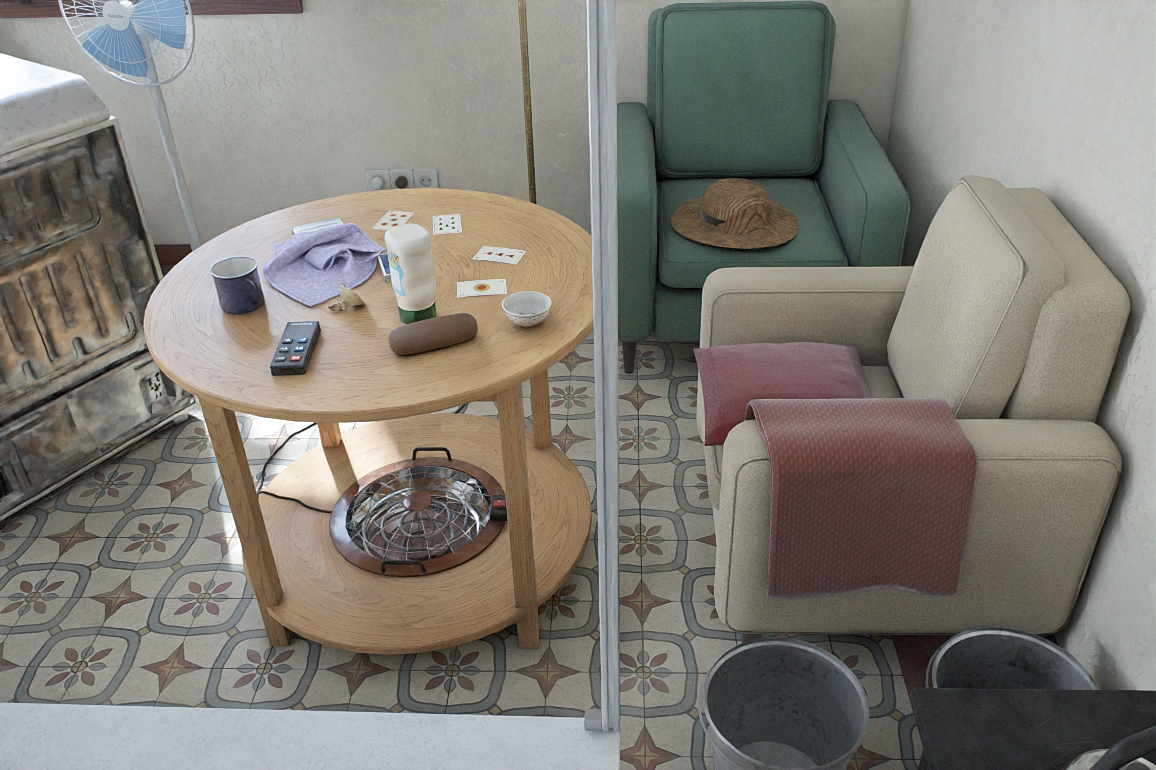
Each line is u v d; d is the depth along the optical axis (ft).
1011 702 3.766
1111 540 5.948
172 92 10.945
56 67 10.832
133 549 8.026
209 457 8.989
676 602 7.421
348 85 10.839
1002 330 5.741
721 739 5.459
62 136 7.608
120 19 9.088
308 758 3.681
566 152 11.183
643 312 9.306
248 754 3.701
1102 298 5.548
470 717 3.813
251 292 6.167
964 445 5.628
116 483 8.717
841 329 7.416
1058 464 5.674
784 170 10.240
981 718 3.711
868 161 9.181
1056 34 6.696
